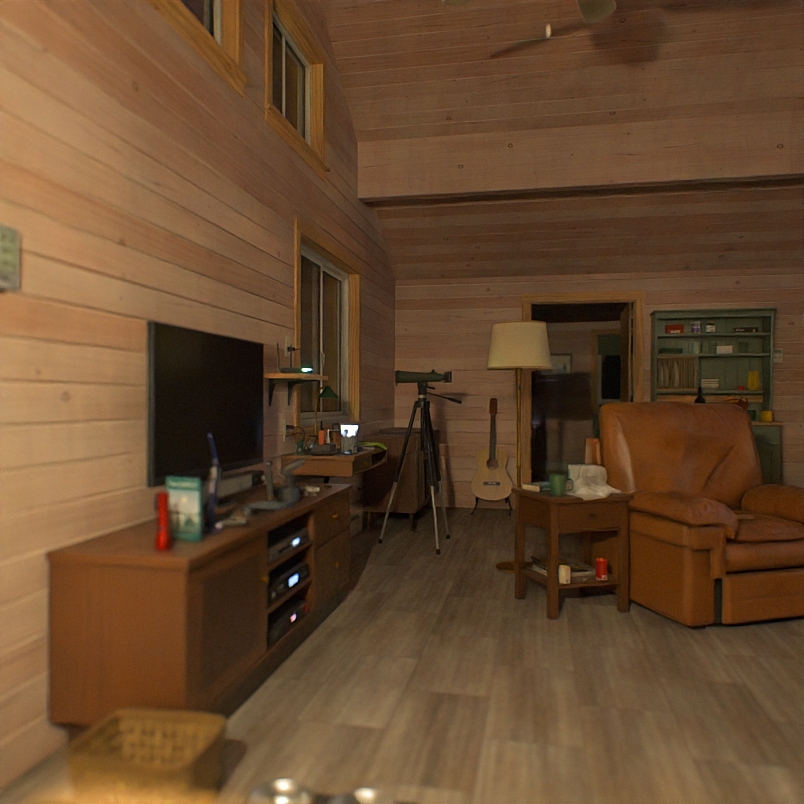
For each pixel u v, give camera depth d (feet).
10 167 6.153
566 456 32.839
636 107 16.254
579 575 11.495
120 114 7.768
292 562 9.715
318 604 10.088
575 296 21.477
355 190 17.739
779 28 14.330
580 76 15.712
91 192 7.269
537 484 11.777
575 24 14.686
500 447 22.002
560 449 32.893
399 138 17.707
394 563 14.585
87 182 7.204
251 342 10.282
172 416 8.064
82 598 6.478
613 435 11.967
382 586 12.784
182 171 9.123
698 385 20.122
